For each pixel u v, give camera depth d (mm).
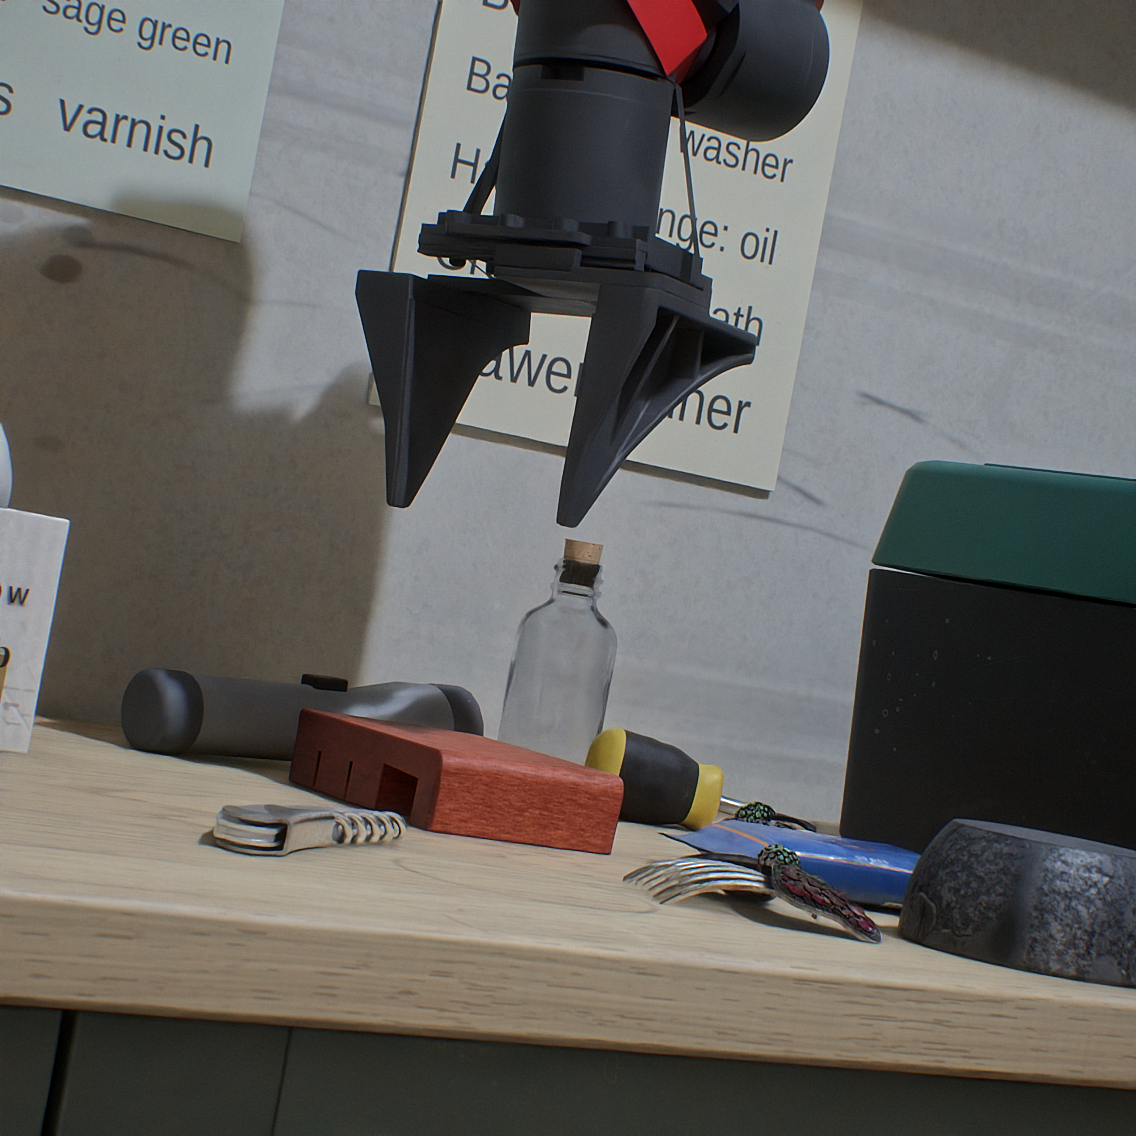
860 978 764
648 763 1125
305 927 670
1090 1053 812
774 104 1081
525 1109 733
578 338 1251
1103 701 1091
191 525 1162
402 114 1197
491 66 1215
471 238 1007
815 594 1339
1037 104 1387
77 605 1138
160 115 1134
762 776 1332
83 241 1125
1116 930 844
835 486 1340
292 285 1177
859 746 1192
